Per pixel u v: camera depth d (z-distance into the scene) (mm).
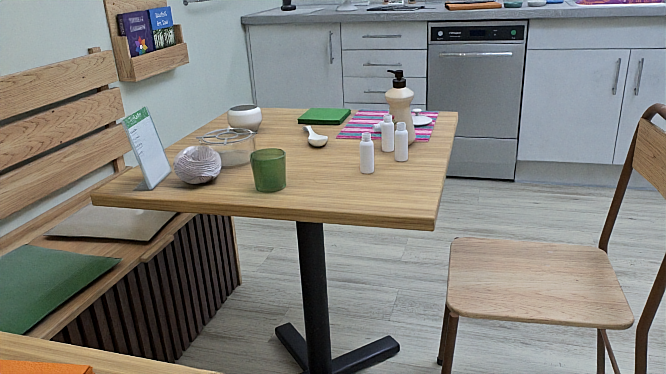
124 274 1409
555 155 2764
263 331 1859
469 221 2540
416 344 1757
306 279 1448
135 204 1094
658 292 1020
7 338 683
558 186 2861
